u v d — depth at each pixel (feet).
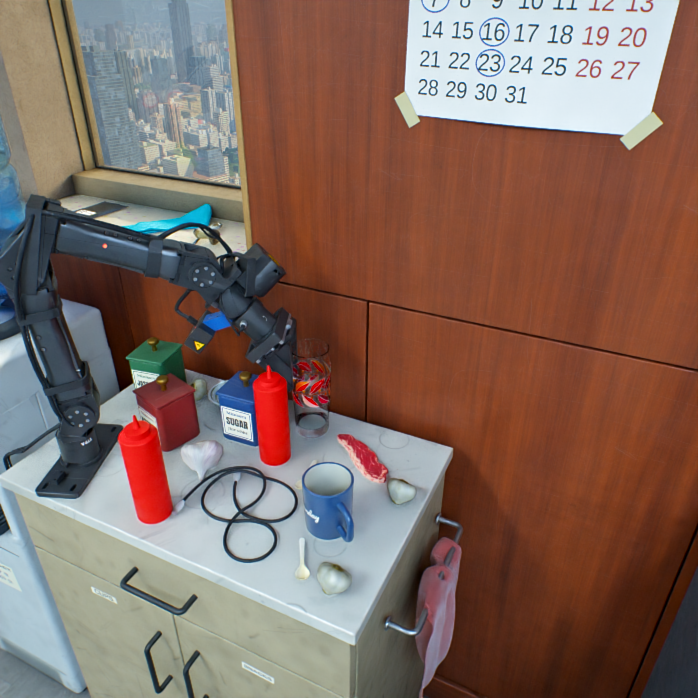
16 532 3.997
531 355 3.206
